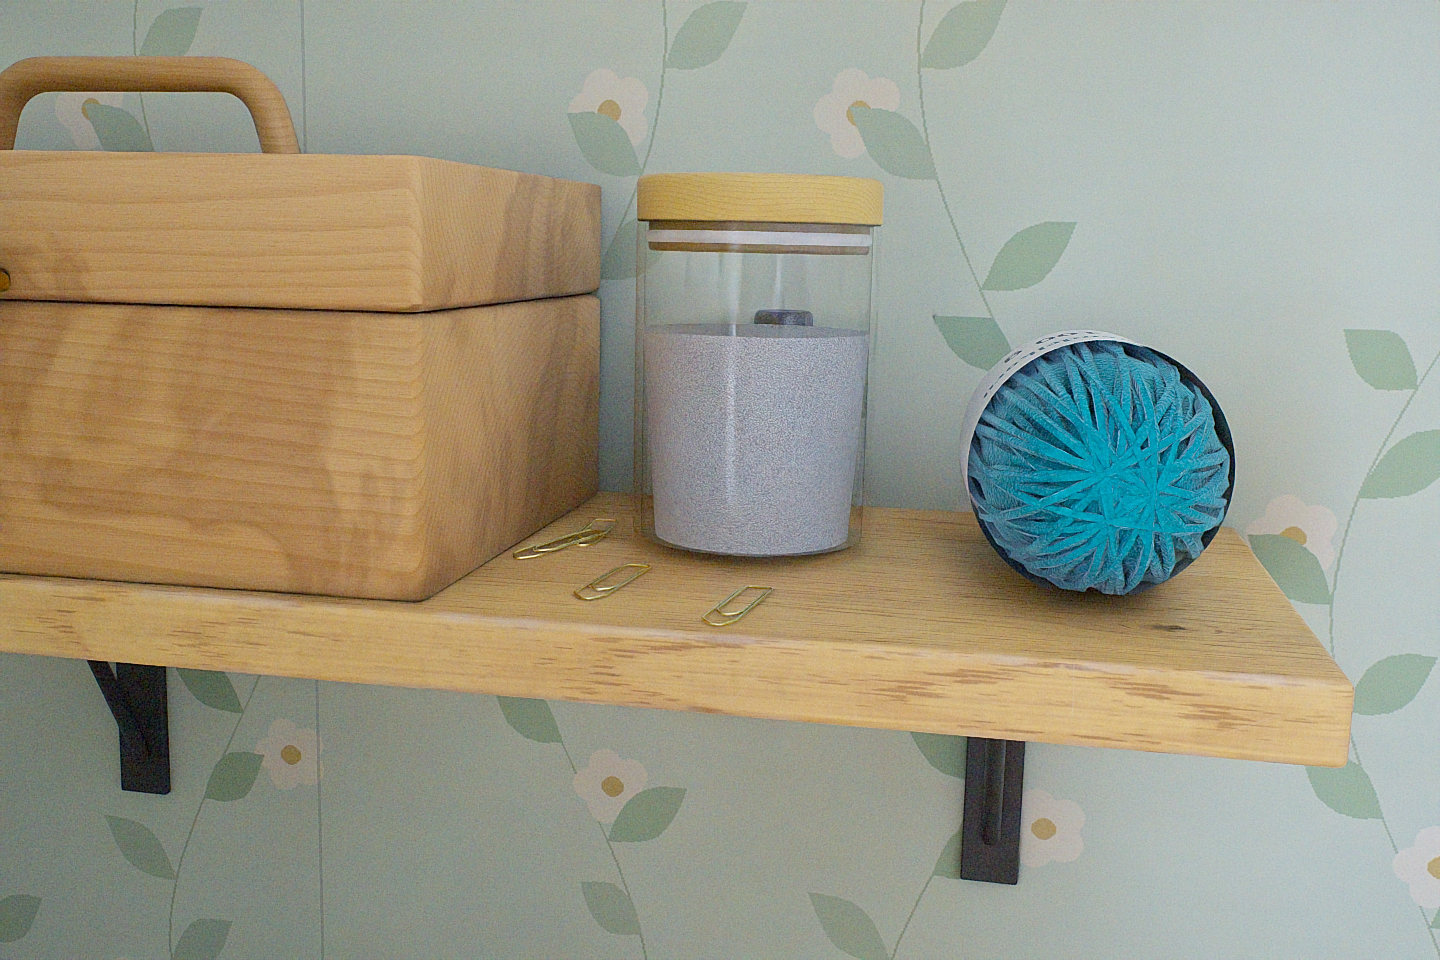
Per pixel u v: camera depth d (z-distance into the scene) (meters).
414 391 0.424
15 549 0.456
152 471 0.443
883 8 0.584
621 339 0.627
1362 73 0.553
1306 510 0.581
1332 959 0.606
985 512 0.471
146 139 0.657
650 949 0.667
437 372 0.435
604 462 0.636
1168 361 0.487
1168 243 0.576
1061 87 0.575
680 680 0.411
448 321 0.442
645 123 0.610
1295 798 0.599
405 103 0.630
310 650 0.433
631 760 0.655
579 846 0.667
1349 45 0.552
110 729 0.707
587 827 0.664
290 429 0.433
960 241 0.592
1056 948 0.629
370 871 0.690
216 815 0.703
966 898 0.633
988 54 0.579
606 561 0.496
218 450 0.438
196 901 0.712
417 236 0.418
